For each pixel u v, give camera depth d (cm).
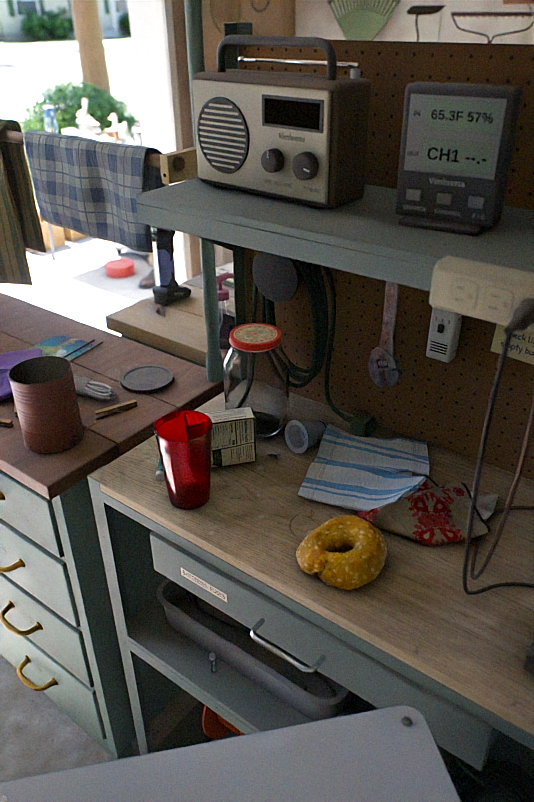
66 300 398.7
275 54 100.4
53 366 118.0
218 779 65.5
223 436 105.0
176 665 118.3
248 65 104.0
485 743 74.4
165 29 274.3
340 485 103.0
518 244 75.1
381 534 88.4
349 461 108.2
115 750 148.9
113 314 161.6
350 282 109.5
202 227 91.1
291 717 109.4
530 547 91.7
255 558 90.6
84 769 66.5
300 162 83.7
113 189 120.2
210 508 99.6
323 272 112.0
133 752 158.5
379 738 68.9
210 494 102.4
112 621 133.2
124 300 397.6
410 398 112.0
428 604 83.3
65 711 160.0
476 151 74.8
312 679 115.2
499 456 106.1
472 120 73.6
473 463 108.3
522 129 83.8
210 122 92.9
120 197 118.6
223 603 96.4
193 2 102.2
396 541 93.0
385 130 94.9
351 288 109.9
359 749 67.9
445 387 106.8
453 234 78.6
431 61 87.1
